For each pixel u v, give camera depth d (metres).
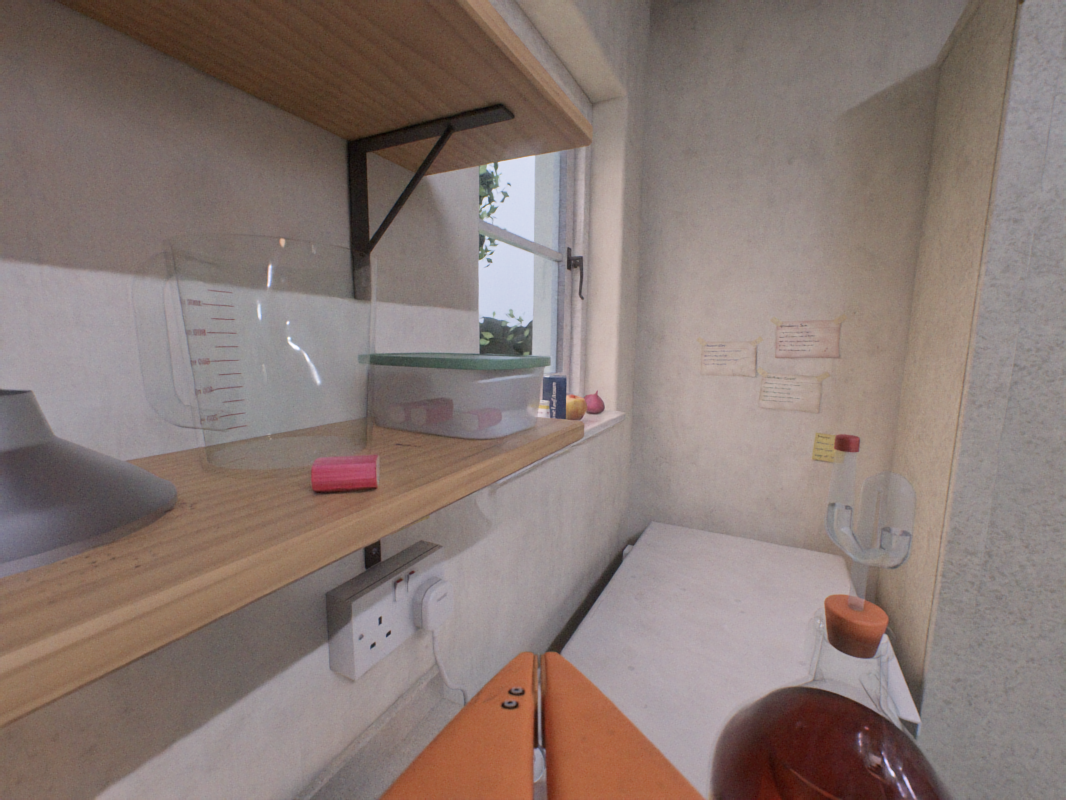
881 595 1.201
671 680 0.763
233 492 0.255
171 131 0.331
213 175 0.357
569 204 1.258
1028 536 0.784
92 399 0.303
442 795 0.074
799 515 1.337
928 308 1.020
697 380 1.420
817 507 1.314
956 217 0.900
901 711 0.729
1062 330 0.737
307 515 0.224
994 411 0.780
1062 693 0.789
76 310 0.292
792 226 1.261
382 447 0.365
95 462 0.215
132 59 0.308
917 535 0.970
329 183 0.448
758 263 1.308
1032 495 0.776
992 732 0.838
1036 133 0.719
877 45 1.136
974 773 0.858
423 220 0.568
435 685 0.635
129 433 0.321
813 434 1.297
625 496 1.519
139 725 0.339
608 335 1.333
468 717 0.100
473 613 0.737
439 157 0.495
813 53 1.195
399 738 0.576
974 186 0.827
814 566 1.162
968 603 0.826
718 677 0.771
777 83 1.237
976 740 0.850
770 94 1.247
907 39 1.110
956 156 0.928
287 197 0.411
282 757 0.447
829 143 1.202
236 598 0.175
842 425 1.264
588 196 1.297
